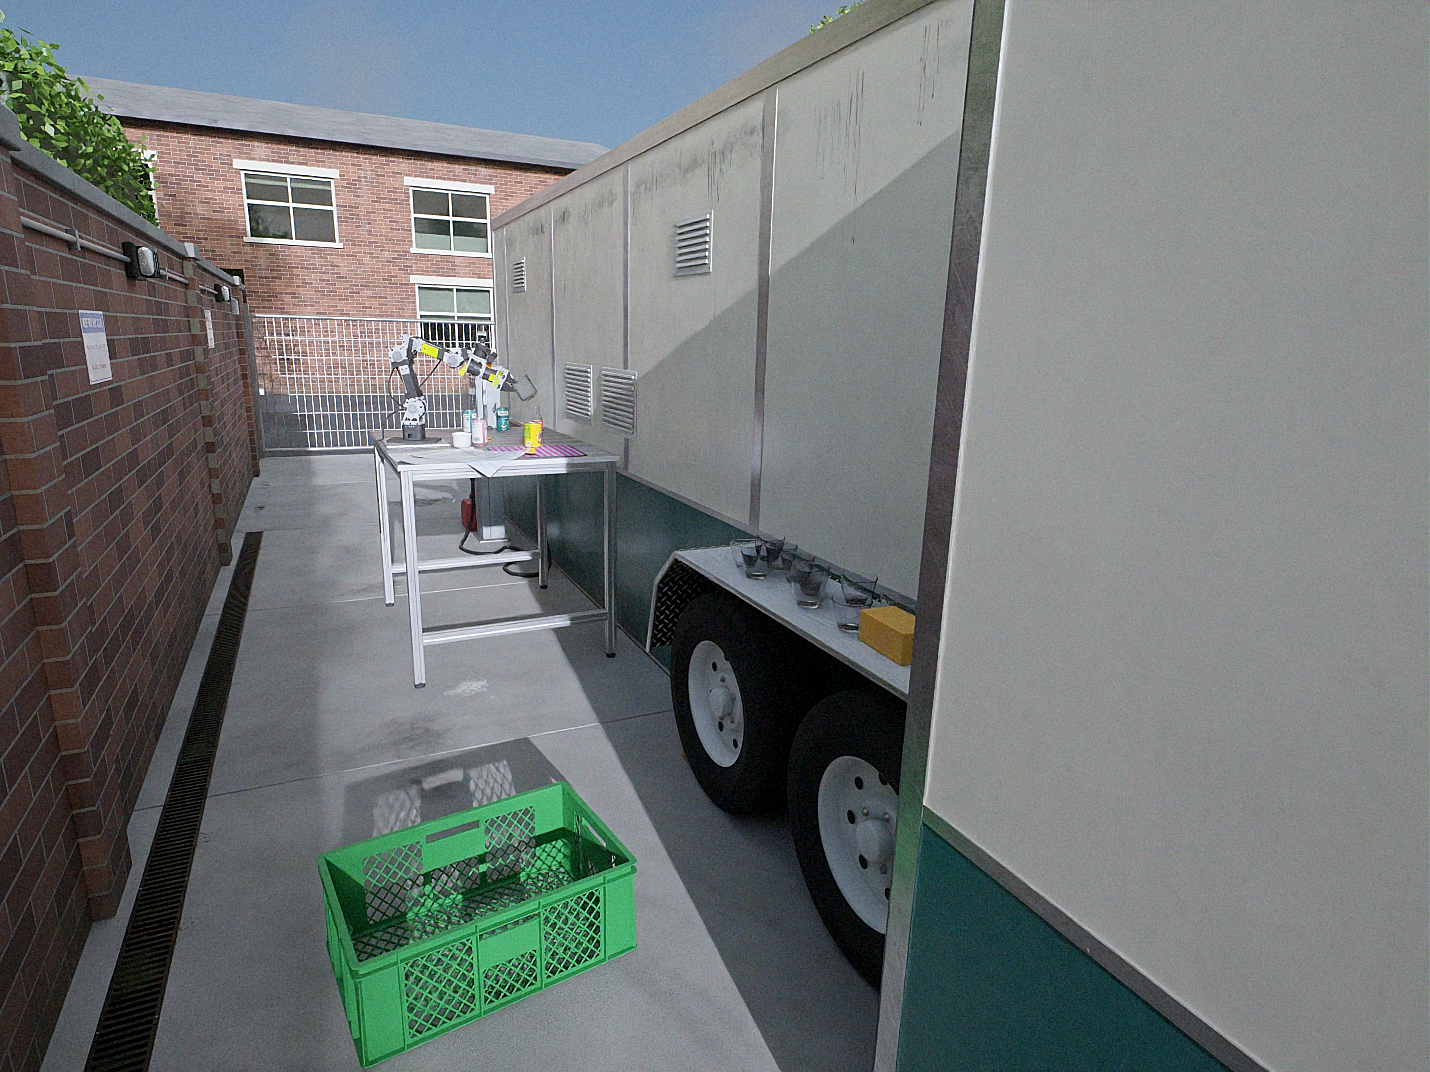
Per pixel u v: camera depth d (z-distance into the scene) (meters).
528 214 4.893
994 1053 1.003
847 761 1.850
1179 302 0.711
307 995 1.742
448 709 3.074
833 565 2.242
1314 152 0.608
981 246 0.910
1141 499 0.760
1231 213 0.665
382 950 1.867
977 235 0.911
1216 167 0.673
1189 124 0.690
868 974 1.779
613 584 3.530
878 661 1.656
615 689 3.287
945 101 1.718
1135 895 0.803
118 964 1.811
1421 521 0.567
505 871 2.160
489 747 2.802
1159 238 0.723
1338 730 0.626
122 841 2.069
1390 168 0.566
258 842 2.252
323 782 2.558
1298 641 0.647
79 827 1.874
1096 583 0.813
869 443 2.054
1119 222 0.757
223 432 5.557
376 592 4.415
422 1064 1.585
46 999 1.614
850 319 2.082
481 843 2.045
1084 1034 0.873
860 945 1.797
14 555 1.662
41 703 1.735
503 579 4.709
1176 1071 0.777
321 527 5.815
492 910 2.013
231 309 6.981
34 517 1.702
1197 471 0.710
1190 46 0.684
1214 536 0.701
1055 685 0.870
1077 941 0.869
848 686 2.229
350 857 1.861
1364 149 0.579
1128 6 0.731
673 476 3.217
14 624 1.629
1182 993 0.765
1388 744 0.597
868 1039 1.670
